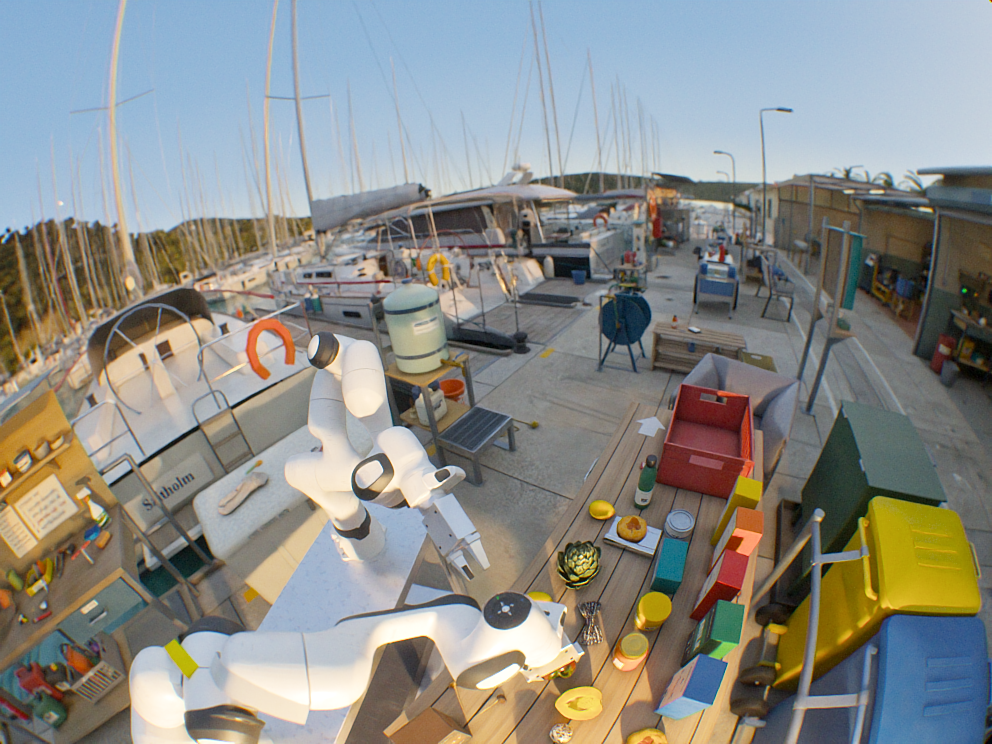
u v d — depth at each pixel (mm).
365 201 7238
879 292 4805
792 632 832
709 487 946
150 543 1162
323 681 262
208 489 1495
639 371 3383
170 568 1248
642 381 3219
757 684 753
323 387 893
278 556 1424
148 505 1864
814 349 3286
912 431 804
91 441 1723
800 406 2410
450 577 1296
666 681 499
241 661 230
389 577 892
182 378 3257
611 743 399
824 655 527
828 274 2125
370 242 12612
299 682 247
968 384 1663
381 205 6961
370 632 376
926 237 3612
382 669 1004
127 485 1691
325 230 9140
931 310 2221
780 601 1049
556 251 8103
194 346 4455
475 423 2436
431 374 2250
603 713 468
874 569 489
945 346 1930
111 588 633
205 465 2365
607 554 856
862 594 493
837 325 2007
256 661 239
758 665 829
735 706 697
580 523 972
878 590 418
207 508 1362
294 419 3209
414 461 680
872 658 289
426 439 2808
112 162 3588
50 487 659
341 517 874
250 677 221
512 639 390
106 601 594
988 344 1408
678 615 642
